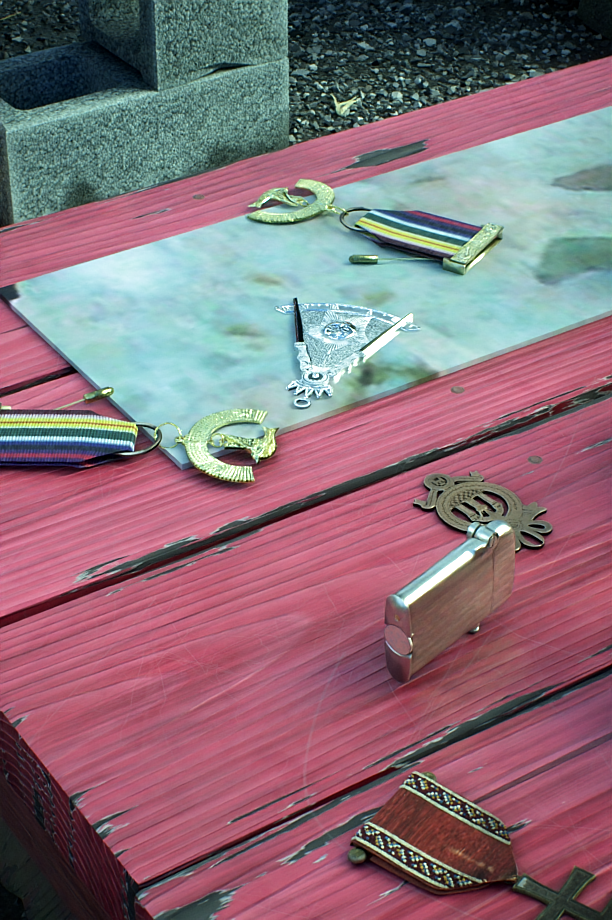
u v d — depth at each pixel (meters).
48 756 0.668
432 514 0.784
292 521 0.780
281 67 2.456
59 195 2.359
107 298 0.922
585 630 0.724
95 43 2.476
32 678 0.702
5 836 1.503
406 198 1.008
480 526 0.703
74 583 0.748
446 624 0.697
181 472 0.809
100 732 0.678
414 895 0.617
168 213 1.000
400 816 0.638
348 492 0.805
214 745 0.673
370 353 0.881
